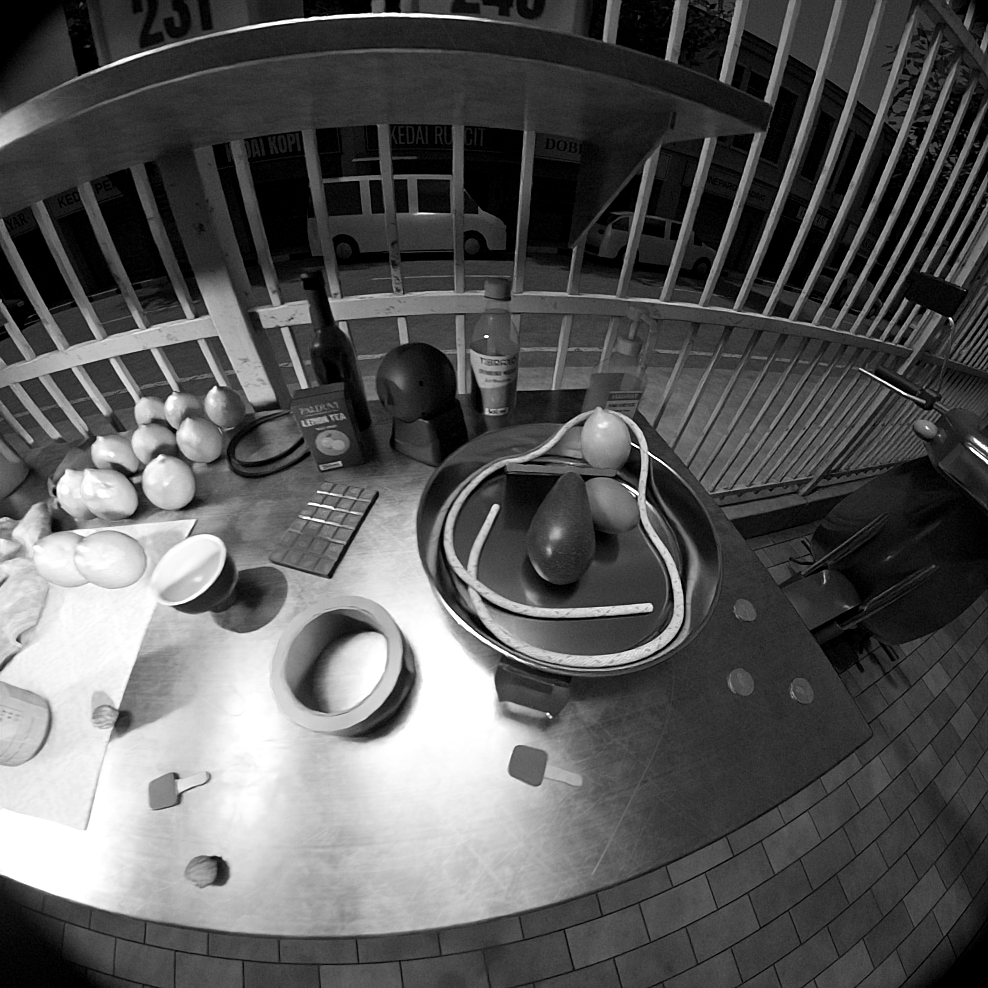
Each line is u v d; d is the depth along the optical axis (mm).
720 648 262
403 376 343
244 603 263
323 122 272
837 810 634
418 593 290
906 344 794
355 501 357
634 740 209
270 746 185
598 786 187
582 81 179
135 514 318
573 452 423
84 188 241
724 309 621
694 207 462
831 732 200
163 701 188
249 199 340
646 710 225
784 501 1317
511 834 164
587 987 397
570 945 472
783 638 266
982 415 1381
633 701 230
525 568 310
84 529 287
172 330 421
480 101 240
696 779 187
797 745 197
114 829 115
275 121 239
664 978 397
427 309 515
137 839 116
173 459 305
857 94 310
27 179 138
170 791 144
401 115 278
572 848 159
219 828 139
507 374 392
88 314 353
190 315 420
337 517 337
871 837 552
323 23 115
